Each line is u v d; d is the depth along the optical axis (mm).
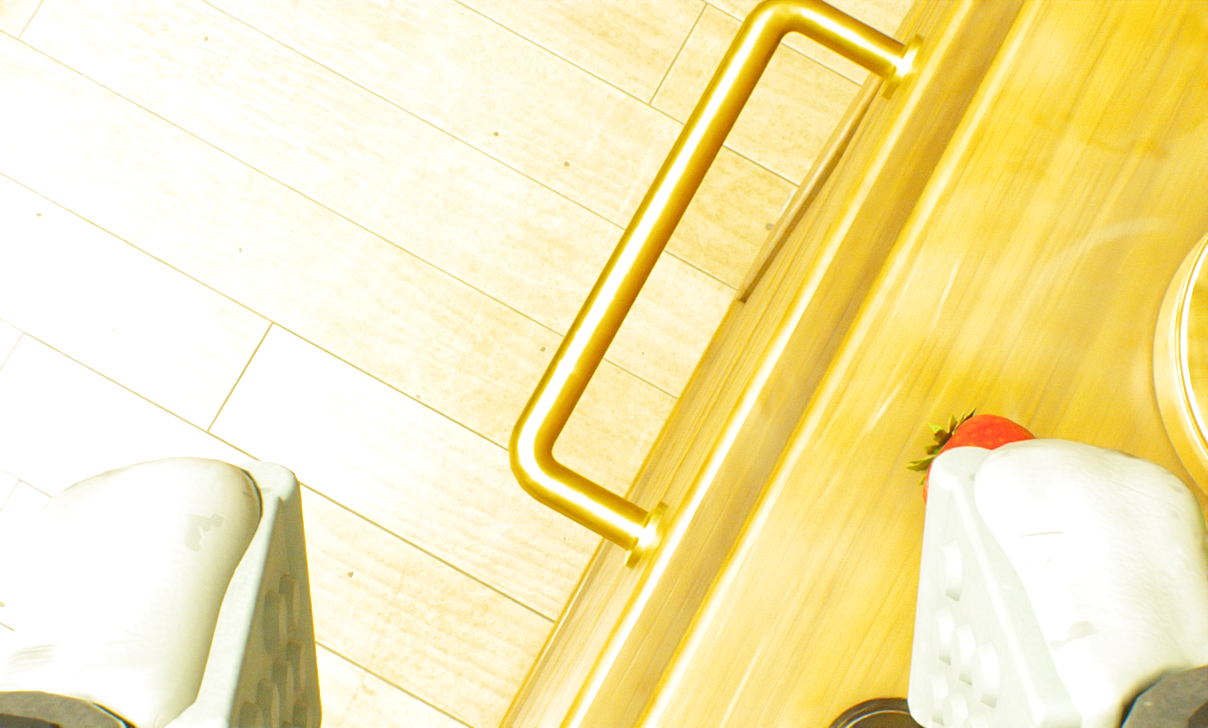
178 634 94
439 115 1225
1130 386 399
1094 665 92
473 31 1235
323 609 1171
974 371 397
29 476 1172
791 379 406
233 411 1187
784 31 484
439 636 1173
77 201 1201
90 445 1177
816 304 409
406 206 1214
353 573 1176
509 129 1227
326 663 1166
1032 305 400
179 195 1206
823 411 394
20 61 1212
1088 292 402
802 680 385
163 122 1212
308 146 1216
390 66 1228
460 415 1196
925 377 396
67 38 1217
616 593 475
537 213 1219
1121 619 94
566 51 1238
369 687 1166
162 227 1202
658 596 397
